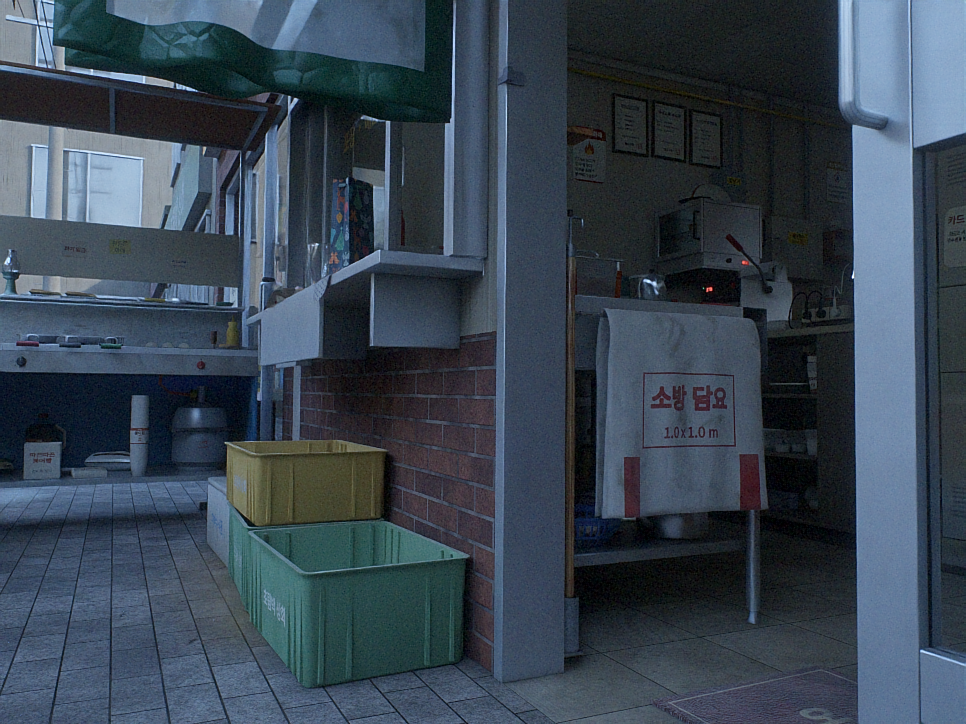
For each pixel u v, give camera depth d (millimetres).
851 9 789
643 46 4158
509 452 1685
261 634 1977
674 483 1888
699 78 4572
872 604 807
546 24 1761
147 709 1508
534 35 1746
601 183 4269
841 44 794
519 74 1722
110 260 3939
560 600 1727
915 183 781
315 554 2160
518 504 1691
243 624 2060
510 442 1687
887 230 803
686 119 4521
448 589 1765
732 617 2166
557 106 1766
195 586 2453
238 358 3640
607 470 1823
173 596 2332
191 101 3564
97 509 3995
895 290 793
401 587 1711
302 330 2291
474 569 1802
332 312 2572
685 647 1906
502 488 1680
